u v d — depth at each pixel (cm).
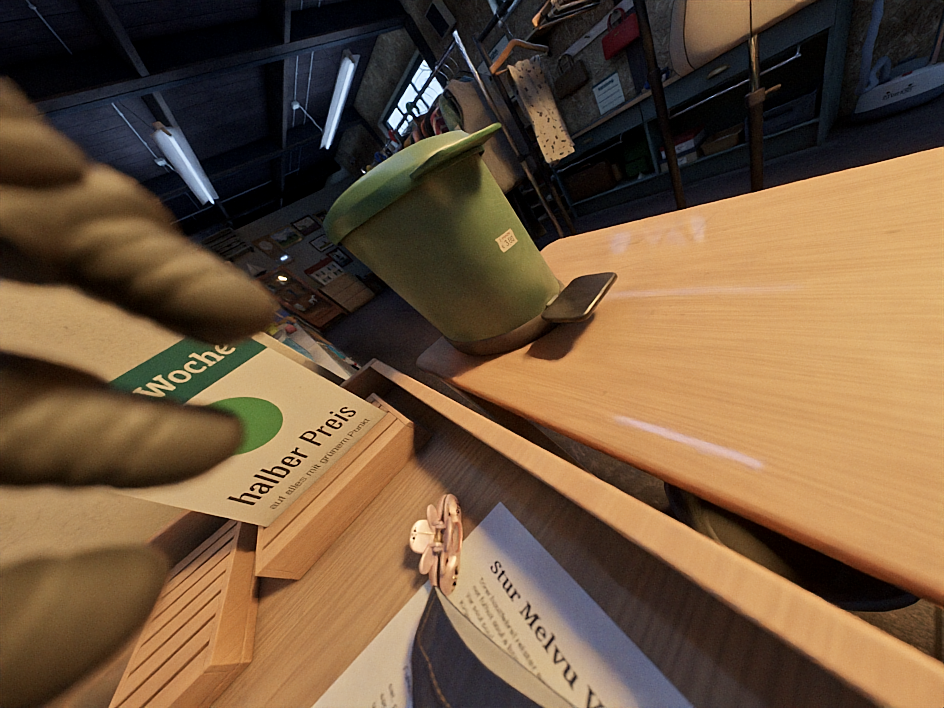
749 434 13.0
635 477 69.6
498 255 23.0
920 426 10.6
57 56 156.4
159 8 163.1
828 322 15.3
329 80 310.1
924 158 21.8
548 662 10.9
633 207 229.2
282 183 450.2
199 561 24.0
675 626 10.1
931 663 5.3
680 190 112.0
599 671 10.2
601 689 9.8
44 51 151.7
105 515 27.6
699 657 9.4
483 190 21.1
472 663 10.3
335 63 290.4
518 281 24.8
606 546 13.0
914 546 8.6
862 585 38.4
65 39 152.1
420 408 30.4
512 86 107.0
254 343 20.6
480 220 21.3
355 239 22.4
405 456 24.1
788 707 8.0
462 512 18.0
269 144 343.8
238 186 416.1
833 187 24.5
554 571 13.2
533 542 14.6
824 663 5.8
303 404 22.8
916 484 9.5
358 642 14.9
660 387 17.2
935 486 9.3
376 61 313.4
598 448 16.5
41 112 160.5
